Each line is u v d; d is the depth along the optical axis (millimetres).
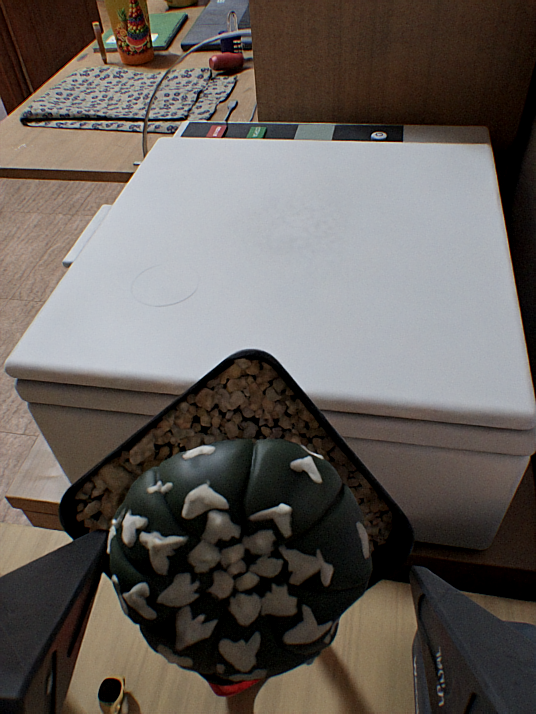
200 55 1123
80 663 351
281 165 545
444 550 449
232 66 1038
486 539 425
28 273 1938
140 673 345
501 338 368
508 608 358
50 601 112
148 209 504
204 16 1241
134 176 548
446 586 143
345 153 553
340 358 364
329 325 386
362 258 436
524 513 467
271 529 119
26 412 1507
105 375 369
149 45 1096
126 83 1019
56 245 2046
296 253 445
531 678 109
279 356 369
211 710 330
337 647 349
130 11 1036
